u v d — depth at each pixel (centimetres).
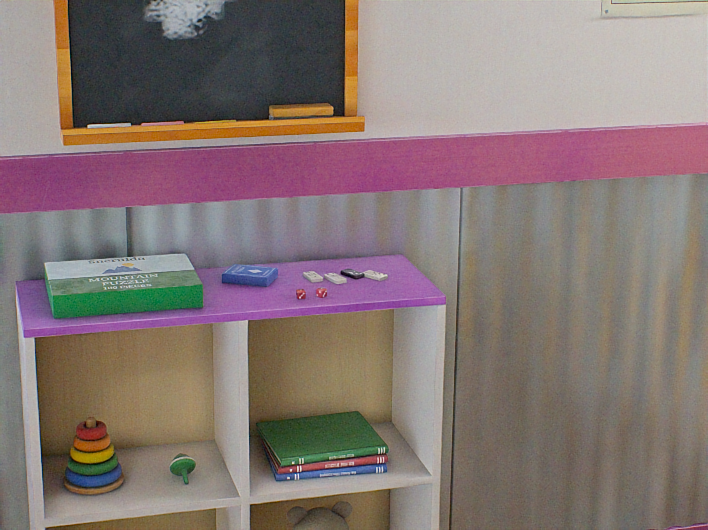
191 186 285.1
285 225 293.3
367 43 288.0
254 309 266.6
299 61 284.2
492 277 309.0
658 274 319.6
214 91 281.5
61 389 289.3
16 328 285.6
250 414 301.9
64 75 272.2
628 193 312.4
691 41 306.7
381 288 279.1
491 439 321.2
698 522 343.5
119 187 281.4
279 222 293.0
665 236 317.9
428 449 287.1
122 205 282.6
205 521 306.3
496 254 307.9
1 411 288.8
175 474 283.7
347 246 298.1
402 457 293.9
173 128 275.0
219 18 277.6
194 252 290.0
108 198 281.4
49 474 284.6
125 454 293.8
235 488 279.7
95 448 275.7
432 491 287.0
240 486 275.6
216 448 297.1
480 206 304.7
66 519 268.0
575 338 319.0
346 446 287.9
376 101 292.1
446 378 314.4
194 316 263.1
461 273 306.9
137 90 277.4
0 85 271.6
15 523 297.0
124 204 282.6
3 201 276.2
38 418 260.9
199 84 280.3
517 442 323.0
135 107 278.3
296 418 300.8
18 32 269.6
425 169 297.2
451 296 308.7
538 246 310.8
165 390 295.3
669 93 308.9
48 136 276.7
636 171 310.2
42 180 277.0
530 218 308.2
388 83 291.6
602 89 304.5
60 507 271.3
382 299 272.9
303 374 302.4
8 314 284.5
